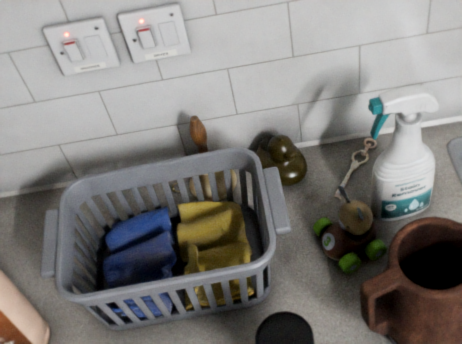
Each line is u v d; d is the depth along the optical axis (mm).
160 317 914
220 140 1081
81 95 975
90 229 991
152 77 960
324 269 949
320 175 1059
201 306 929
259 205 926
